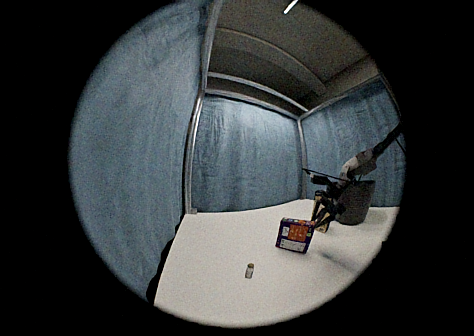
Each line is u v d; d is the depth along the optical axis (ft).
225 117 2.487
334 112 1.883
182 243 0.805
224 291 0.255
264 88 2.228
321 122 2.444
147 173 0.625
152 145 0.697
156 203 0.725
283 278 0.339
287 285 0.243
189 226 1.265
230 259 0.678
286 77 4.285
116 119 0.208
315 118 2.678
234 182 2.341
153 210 0.647
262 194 2.561
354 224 0.549
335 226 0.824
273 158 2.819
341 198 0.944
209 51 1.059
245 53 3.072
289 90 5.359
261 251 0.802
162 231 0.704
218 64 3.806
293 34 1.331
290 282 0.266
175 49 0.403
